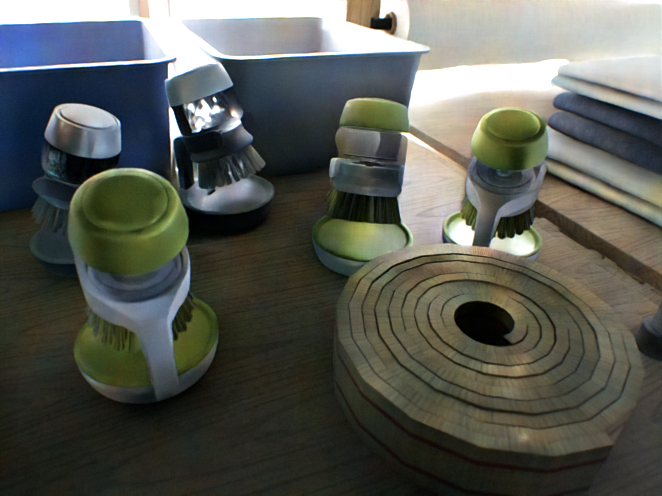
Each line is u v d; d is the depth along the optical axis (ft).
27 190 1.670
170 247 0.823
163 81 1.661
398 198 1.903
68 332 1.186
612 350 0.968
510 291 1.127
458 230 1.564
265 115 1.846
